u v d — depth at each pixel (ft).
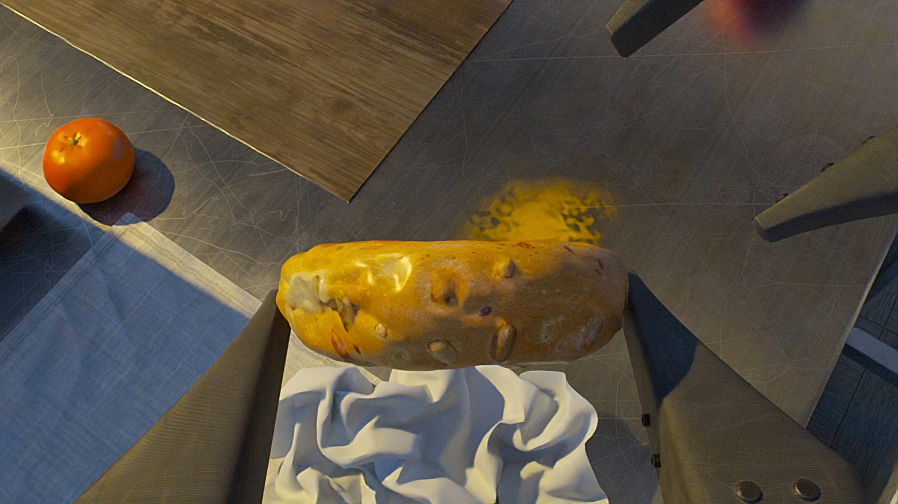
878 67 1.584
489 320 0.510
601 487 1.237
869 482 3.986
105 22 1.753
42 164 1.470
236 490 0.522
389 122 1.582
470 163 1.532
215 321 1.403
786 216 0.507
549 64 1.635
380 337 0.523
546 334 0.527
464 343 0.515
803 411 1.275
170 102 1.644
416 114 1.587
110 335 1.402
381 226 1.478
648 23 0.599
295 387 1.168
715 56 1.620
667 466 0.531
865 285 1.370
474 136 1.561
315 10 1.734
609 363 1.330
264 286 1.434
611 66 1.623
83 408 1.341
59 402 1.348
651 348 0.587
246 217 1.504
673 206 1.463
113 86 1.673
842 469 0.493
